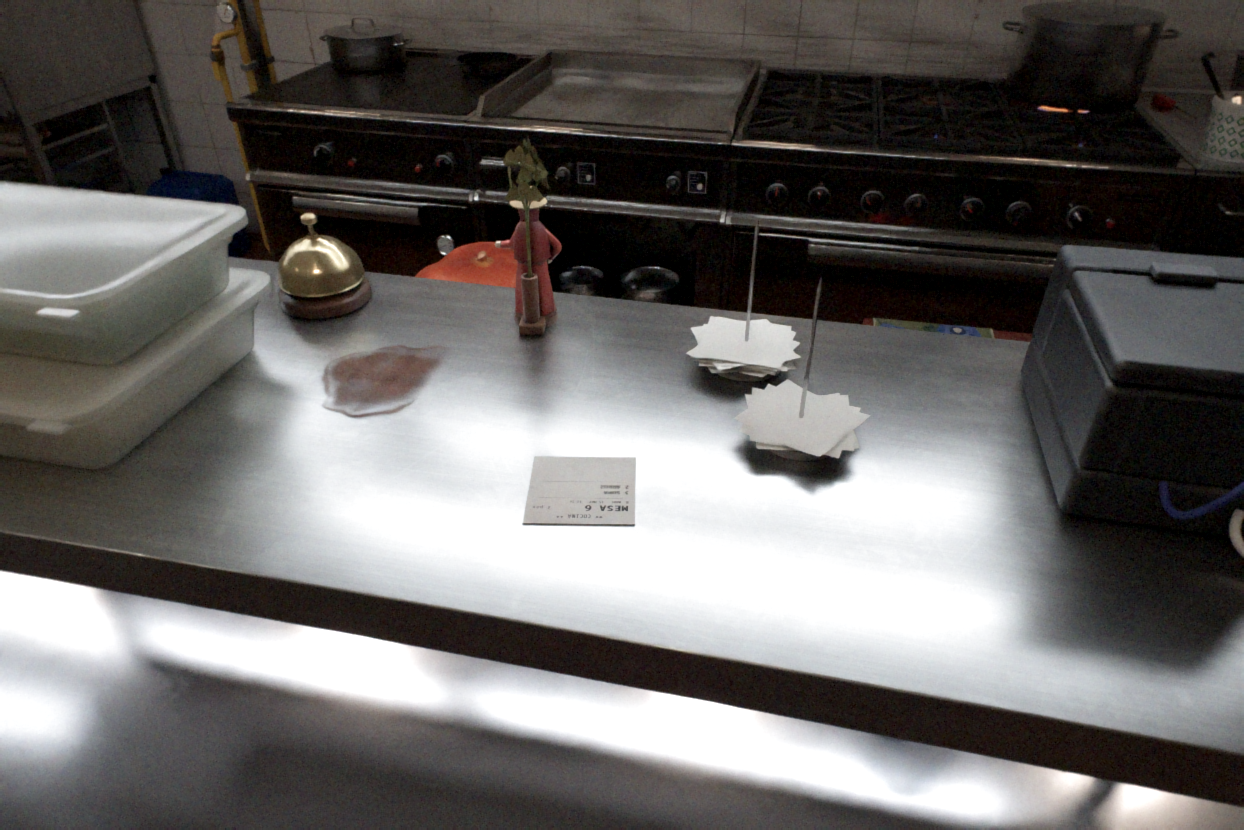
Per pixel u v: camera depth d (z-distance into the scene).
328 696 0.963
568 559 0.557
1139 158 2.524
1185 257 0.650
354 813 0.849
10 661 1.004
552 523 0.585
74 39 3.390
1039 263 2.493
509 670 0.994
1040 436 0.655
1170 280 0.612
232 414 0.694
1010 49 3.068
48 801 0.861
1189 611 0.524
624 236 3.644
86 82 3.466
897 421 0.692
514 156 0.704
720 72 3.214
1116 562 0.559
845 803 0.860
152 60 3.833
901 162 2.439
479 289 0.890
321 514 0.593
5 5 3.103
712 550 0.565
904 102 2.825
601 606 0.523
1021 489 0.620
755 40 3.233
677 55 3.324
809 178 2.566
